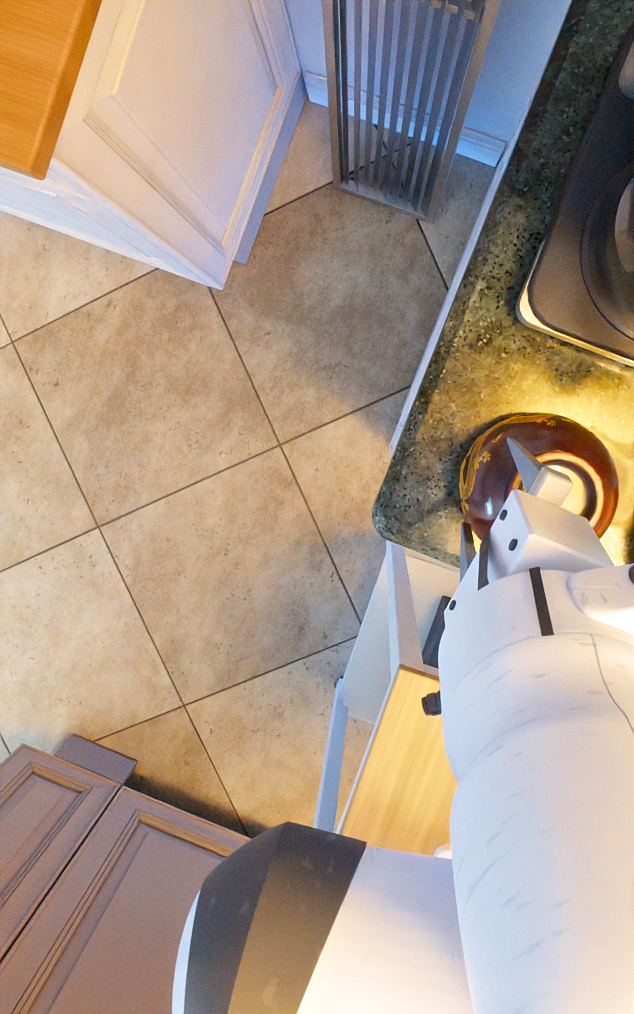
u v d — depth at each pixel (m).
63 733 1.576
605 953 0.138
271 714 1.525
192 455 1.475
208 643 1.520
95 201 0.781
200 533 1.493
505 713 0.215
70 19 0.563
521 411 0.518
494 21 0.760
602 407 0.513
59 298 1.462
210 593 1.506
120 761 1.538
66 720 1.572
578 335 0.475
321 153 1.381
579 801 0.168
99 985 1.007
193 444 1.472
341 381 1.430
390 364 1.417
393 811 0.683
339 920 0.215
